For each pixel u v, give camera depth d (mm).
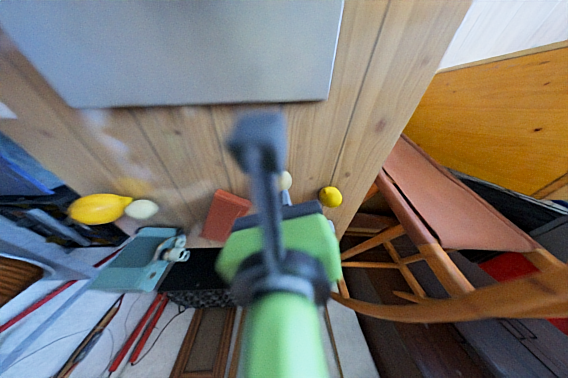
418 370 766
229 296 1168
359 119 211
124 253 292
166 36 142
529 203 803
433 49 164
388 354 963
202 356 1092
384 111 205
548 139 406
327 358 1116
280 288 69
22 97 177
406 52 165
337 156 249
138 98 174
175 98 176
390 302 1031
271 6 133
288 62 158
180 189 282
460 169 598
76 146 219
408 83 185
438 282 1162
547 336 896
